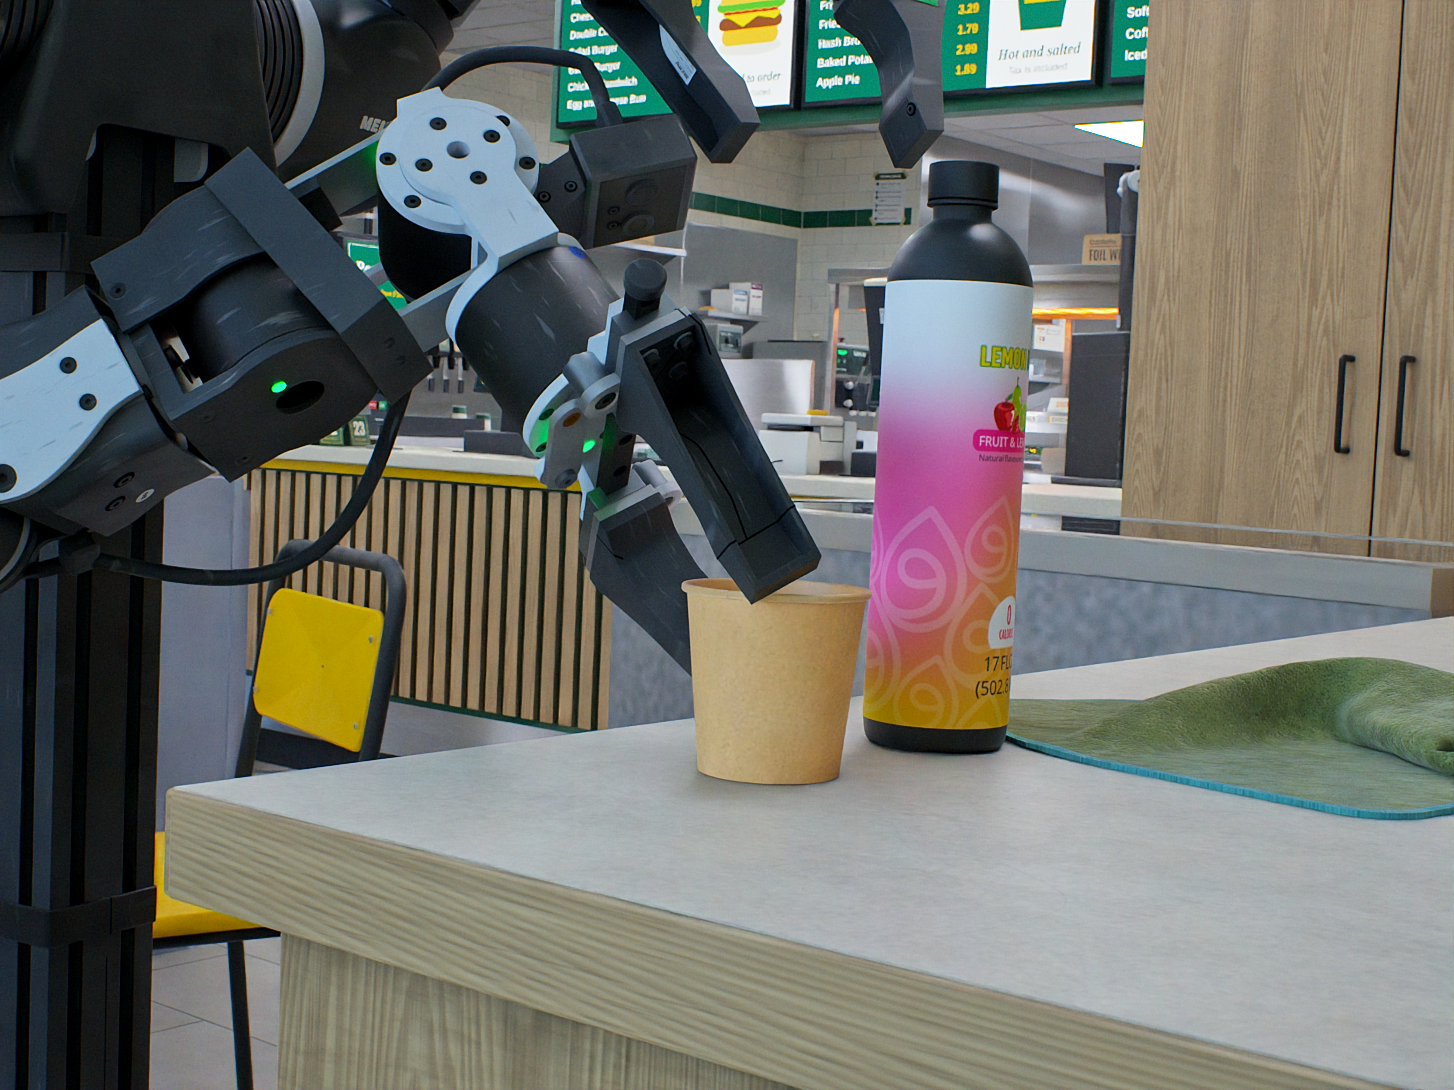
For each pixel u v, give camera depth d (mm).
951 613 703
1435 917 489
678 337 615
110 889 875
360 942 530
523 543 4943
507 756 662
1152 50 3235
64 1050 857
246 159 697
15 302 844
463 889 504
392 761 642
